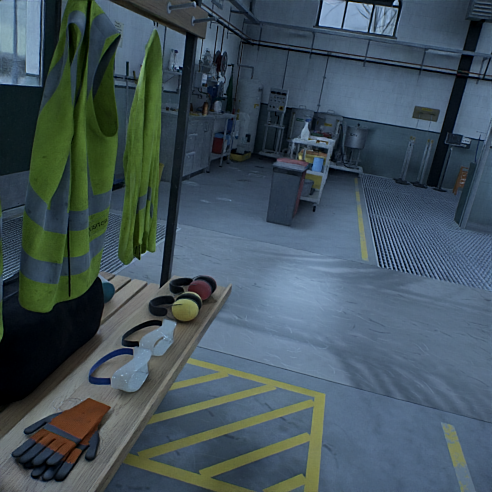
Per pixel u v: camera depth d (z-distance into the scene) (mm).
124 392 1270
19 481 953
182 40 7037
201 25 1718
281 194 5125
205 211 5260
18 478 960
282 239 4692
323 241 4863
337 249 4667
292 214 5177
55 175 910
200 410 2025
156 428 1880
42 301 976
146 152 1679
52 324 1299
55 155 898
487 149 6271
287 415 2087
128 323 1621
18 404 1249
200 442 1846
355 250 4735
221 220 5006
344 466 1848
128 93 5689
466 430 2195
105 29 925
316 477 1770
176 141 1852
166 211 4992
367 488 1758
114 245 3761
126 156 1729
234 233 4622
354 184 9022
